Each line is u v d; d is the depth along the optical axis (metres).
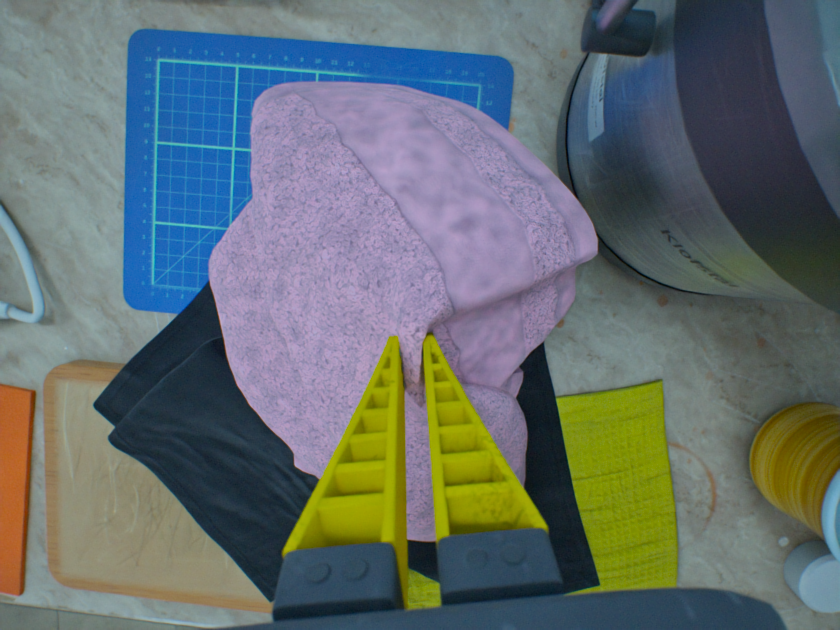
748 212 0.135
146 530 0.340
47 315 0.342
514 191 0.202
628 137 0.198
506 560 0.096
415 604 0.359
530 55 0.312
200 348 0.314
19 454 0.351
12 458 0.351
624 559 0.350
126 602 0.368
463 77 0.312
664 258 0.232
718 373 0.334
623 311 0.331
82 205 0.331
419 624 0.080
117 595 0.368
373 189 0.205
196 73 0.316
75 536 0.343
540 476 0.341
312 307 0.208
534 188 0.206
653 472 0.342
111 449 0.333
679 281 0.257
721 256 0.184
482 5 0.309
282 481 0.323
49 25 0.317
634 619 0.078
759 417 0.337
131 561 0.344
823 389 0.334
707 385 0.335
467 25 0.310
